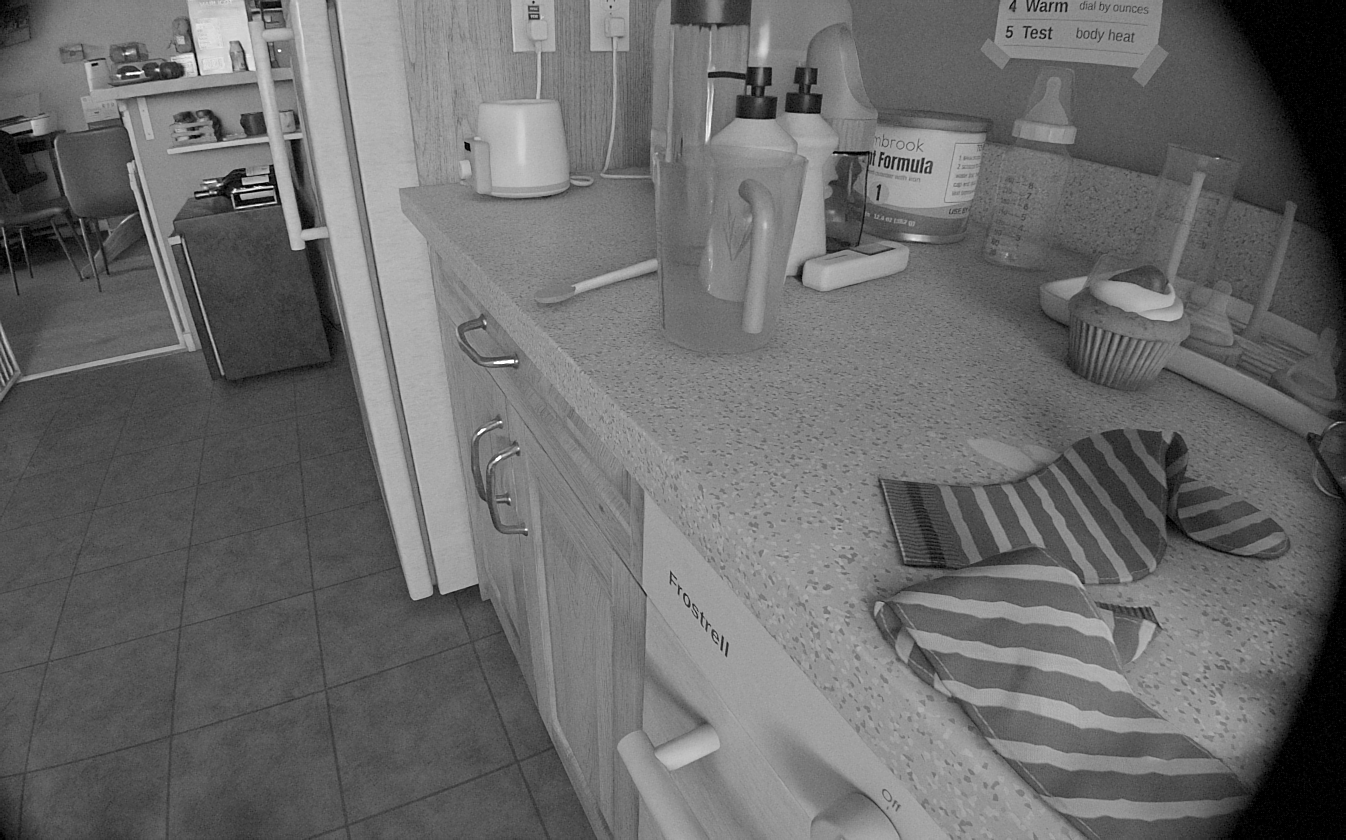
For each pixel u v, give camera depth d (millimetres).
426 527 1341
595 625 652
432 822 1020
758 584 273
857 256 557
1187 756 172
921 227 680
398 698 1233
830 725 281
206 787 1048
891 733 213
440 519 1330
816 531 276
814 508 290
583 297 536
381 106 935
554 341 456
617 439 383
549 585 801
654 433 346
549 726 1037
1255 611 223
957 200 667
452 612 1430
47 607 1395
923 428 350
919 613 221
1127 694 194
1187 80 532
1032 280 586
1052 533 268
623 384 397
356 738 1153
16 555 1547
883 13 839
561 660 838
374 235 1019
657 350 442
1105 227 635
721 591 348
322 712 1199
